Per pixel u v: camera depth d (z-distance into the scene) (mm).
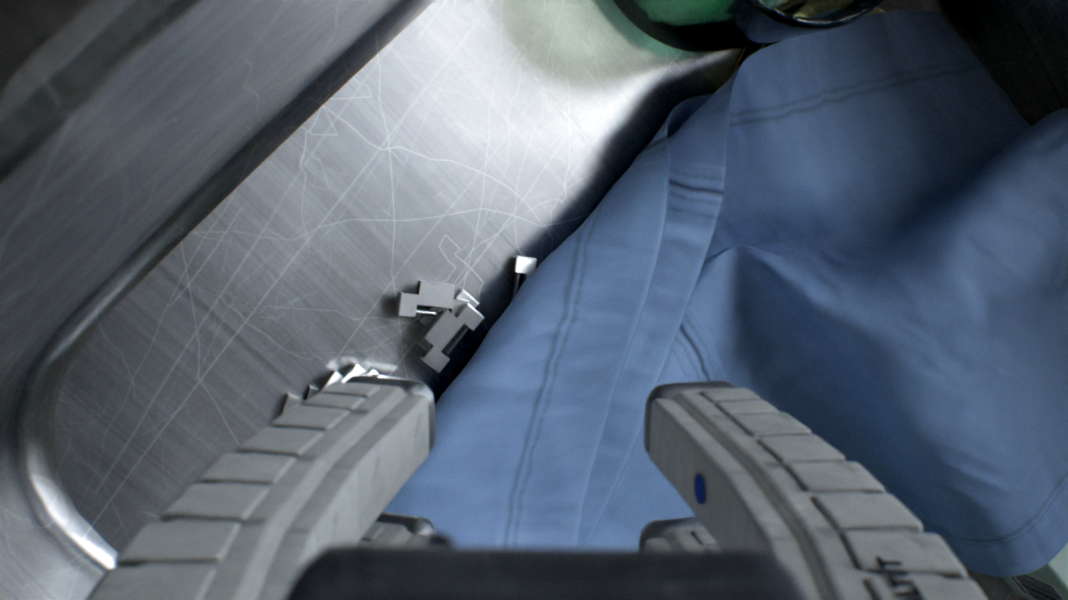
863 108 289
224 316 235
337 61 235
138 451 230
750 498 120
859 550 101
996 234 261
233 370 238
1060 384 304
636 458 274
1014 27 306
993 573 321
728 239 291
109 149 92
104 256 171
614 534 285
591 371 259
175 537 101
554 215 271
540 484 259
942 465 290
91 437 225
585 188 274
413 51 248
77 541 224
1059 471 309
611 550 52
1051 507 309
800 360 303
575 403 259
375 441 139
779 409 308
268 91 168
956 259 260
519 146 264
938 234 265
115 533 230
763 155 277
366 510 133
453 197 257
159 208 183
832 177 284
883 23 289
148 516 233
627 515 286
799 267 280
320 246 244
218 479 120
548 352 251
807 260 288
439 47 251
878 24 288
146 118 95
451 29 252
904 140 296
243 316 237
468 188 259
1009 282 265
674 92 283
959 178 293
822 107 281
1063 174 261
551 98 266
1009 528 304
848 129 287
